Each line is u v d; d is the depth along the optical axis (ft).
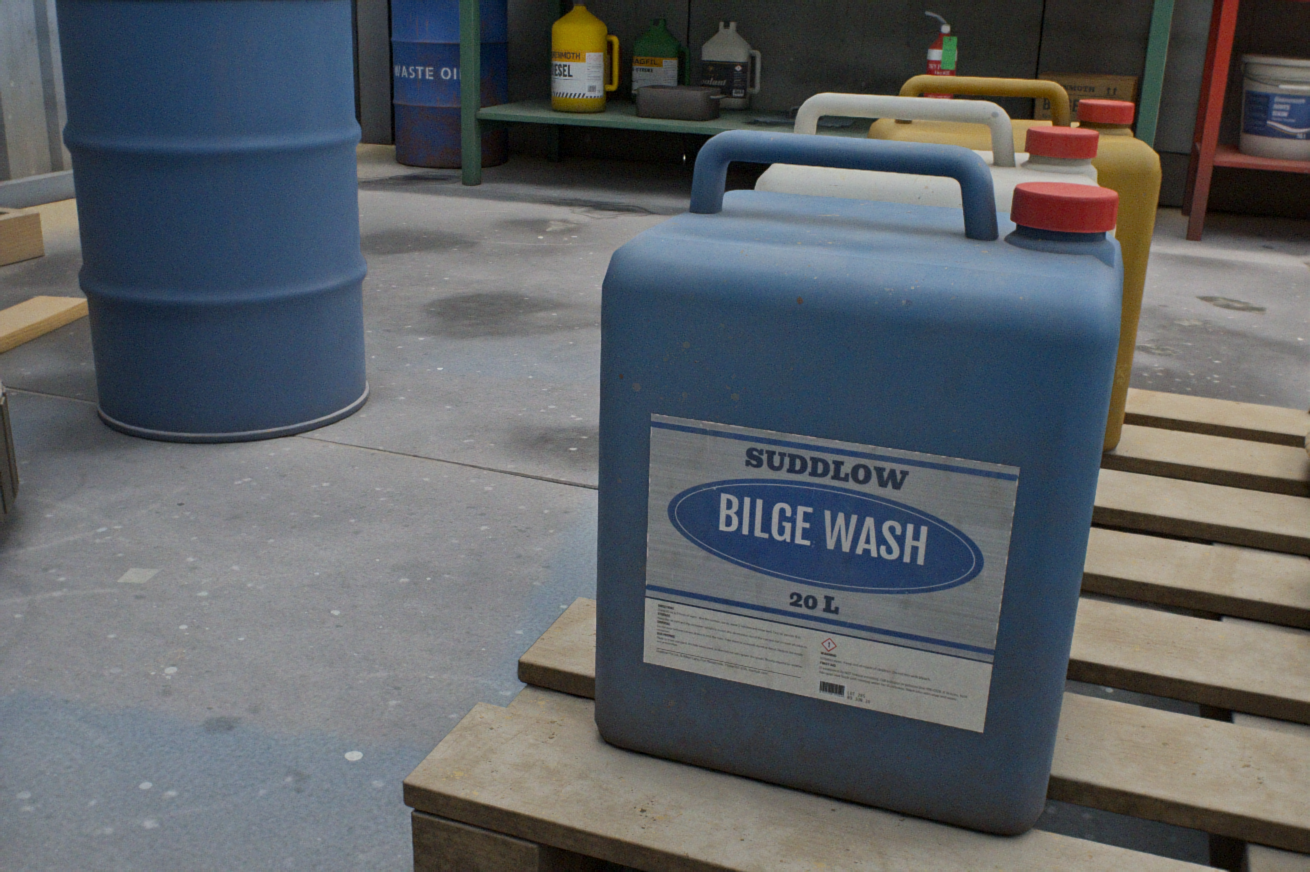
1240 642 3.245
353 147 5.713
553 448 5.617
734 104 13.209
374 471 5.297
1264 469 4.462
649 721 2.653
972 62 12.812
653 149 14.280
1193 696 3.074
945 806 2.469
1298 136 10.789
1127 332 4.411
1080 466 2.191
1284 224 11.979
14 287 8.177
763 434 2.363
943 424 2.238
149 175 5.167
